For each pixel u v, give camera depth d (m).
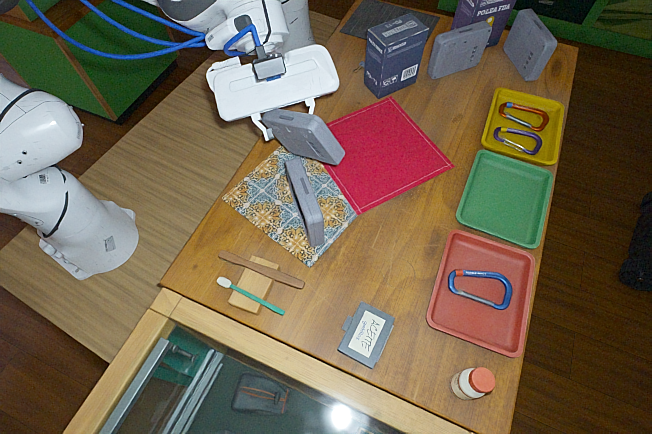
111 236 0.777
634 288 1.541
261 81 0.588
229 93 0.586
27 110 0.533
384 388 0.541
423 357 0.560
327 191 0.708
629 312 1.504
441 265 0.609
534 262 0.609
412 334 0.577
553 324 1.485
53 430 1.325
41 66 1.806
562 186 1.809
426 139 0.768
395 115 0.803
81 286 0.802
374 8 0.992
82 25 1.630
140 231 0.866
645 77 2.177
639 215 1.724
